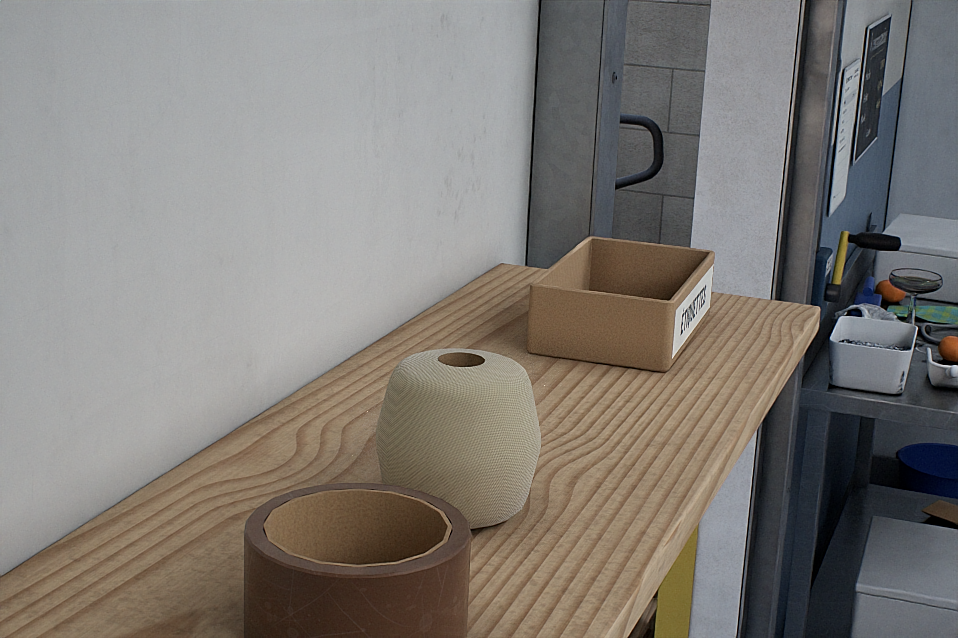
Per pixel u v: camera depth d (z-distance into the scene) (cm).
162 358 80.8
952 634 324.7
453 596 63.0
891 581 330.5
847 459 443.1
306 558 61.4
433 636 62.4
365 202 102.3
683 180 748.4
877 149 400.1
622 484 83.3
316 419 90.9
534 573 72.3
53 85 68.8
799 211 268.7
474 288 120.7
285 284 93.0
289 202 91.9
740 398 97.9
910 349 311.3
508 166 128.3
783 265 272.2
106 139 73.2
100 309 74.8
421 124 109.4
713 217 268.8
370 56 99.8
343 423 90.5
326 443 87.2
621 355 102.7
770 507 284.6
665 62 736.8
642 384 99.8
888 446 462.8
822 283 275.7
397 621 61.1
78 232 72.2
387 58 102.3
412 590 61.0
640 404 96.0
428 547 67.4
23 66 66.6
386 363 101.7
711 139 265.4
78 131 71.0
